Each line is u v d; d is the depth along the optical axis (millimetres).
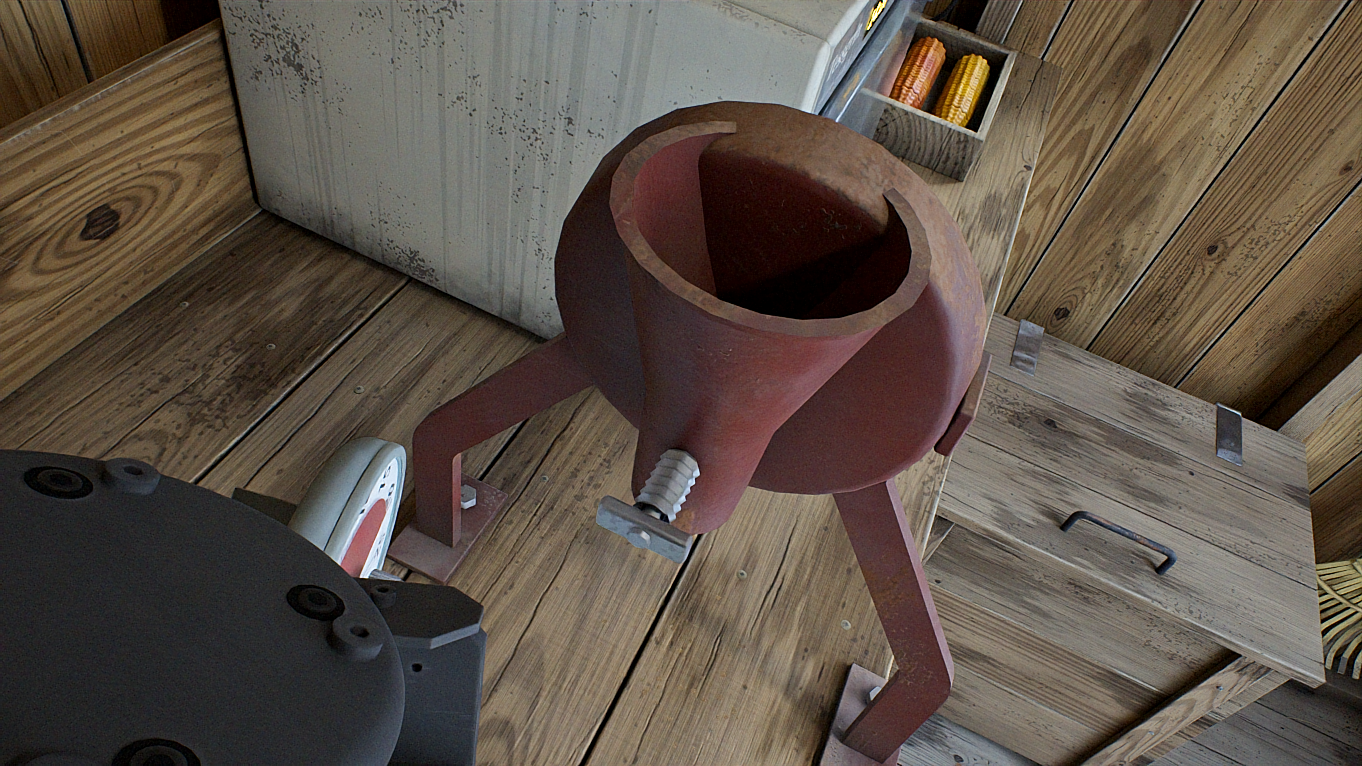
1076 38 1157
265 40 560
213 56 579
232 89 606
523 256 595
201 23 657
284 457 557
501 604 521
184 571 96
